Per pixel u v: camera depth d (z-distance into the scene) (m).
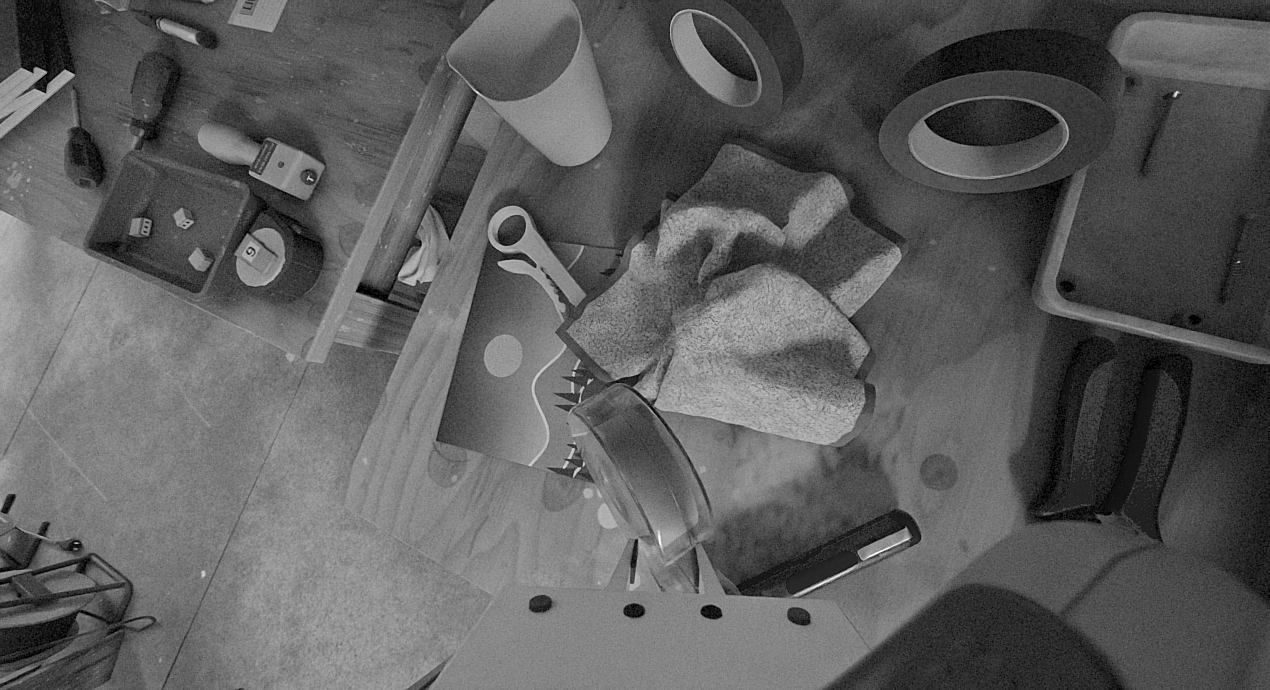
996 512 0.300
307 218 0.479
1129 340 0.299
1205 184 0.301
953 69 0.248
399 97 0.477
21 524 1.708
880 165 0.354
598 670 0.100
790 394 0.288
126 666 1.494
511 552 0.370
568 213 0.409
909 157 0.319
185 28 0.551
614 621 0.119
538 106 0.325
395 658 1.289
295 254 0.432
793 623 0.121
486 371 0.400
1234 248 0.292
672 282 0.339
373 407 1.441
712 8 0.288
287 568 1.417
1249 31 0.283
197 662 1.435
